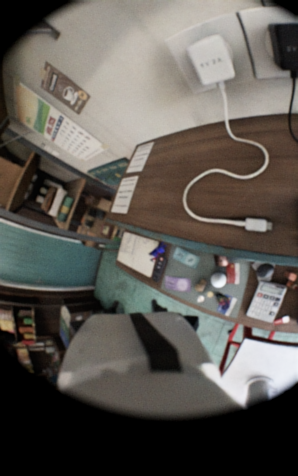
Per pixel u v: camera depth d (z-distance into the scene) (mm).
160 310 128
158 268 598
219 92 151
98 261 2073
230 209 137
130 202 238
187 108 195
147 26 73
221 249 126
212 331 837
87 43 86
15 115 217
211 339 798
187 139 224
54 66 109
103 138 328
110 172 540
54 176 966
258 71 85
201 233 145
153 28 76
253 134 154
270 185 121
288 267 334
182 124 234
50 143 396
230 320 357
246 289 385
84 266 1821
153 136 287
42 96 173
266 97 129
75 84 157
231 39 63
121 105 211
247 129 163
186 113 206
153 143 280
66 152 456
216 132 193
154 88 168
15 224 943
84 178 669
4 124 214
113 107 217
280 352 173
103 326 67
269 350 201
